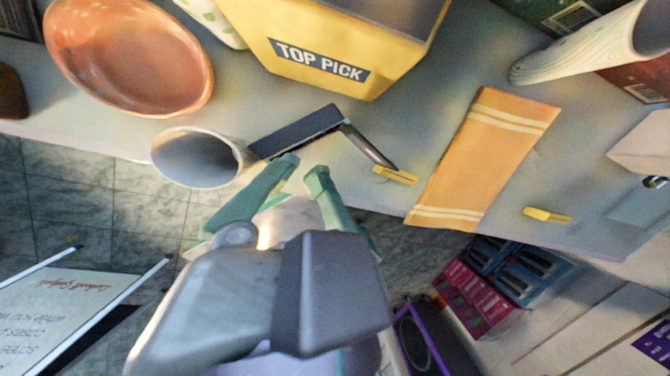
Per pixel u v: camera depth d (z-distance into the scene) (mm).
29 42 177
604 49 160
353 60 135
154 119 216
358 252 58
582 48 171
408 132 262
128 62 185
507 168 305
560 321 776
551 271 770
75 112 204
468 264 1139
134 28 177
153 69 189
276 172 117
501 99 253
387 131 258
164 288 993
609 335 652
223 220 71
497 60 238
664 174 310
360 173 279
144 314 1052
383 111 246
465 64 235
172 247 895
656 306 597
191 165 171
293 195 497
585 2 186
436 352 902
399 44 106
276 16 105
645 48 168
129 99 198
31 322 575
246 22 118
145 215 811
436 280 1247
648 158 282
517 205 349
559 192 349
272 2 94
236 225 70
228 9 108
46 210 748
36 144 652
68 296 656
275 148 161
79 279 710
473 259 1094
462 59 232
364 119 247
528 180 327
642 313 613
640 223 422
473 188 313
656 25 162
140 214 806
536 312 851
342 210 122
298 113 234
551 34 230
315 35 115
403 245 1091
